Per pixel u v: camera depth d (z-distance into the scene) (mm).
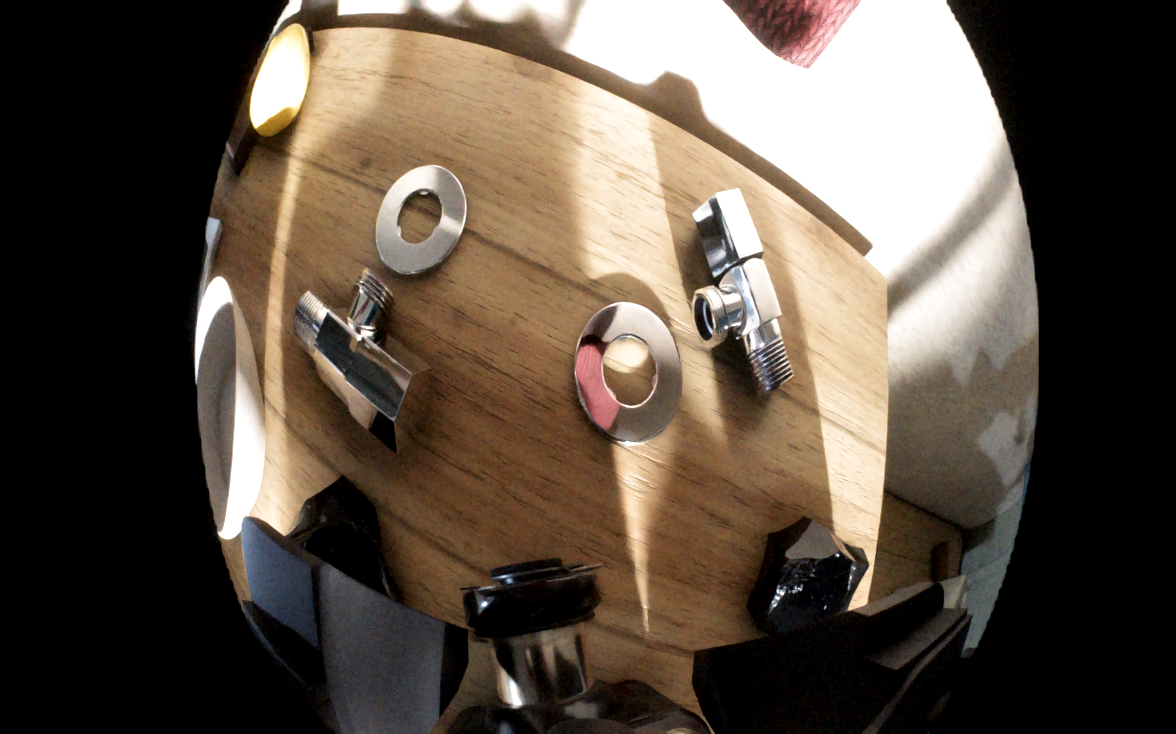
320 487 135
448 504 150
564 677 104
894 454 488
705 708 98
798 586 142
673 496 171
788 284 215
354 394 128
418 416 147
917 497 579
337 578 51
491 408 164
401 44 207
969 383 299
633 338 184
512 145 200
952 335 271
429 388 150
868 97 176
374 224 172
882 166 205
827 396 202
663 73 227
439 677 85
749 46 192
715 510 173
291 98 150
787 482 184
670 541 165
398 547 139
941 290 246
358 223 170
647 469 171
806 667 63
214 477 93
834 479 190
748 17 96
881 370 218
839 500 187
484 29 232
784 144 232
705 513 171
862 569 140
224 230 141
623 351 183
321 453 139
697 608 159
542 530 156
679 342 190
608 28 213
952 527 620
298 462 134
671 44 210
